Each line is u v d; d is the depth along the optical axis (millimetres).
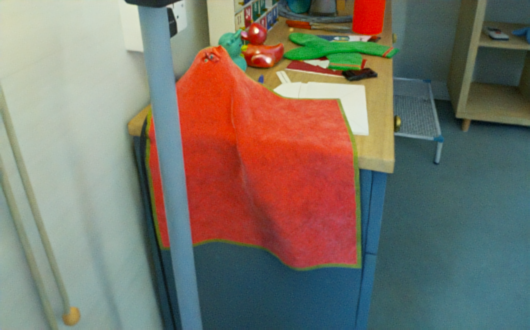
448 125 2150
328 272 665
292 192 589
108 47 602
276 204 593
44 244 469
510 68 2275
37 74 478
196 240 691
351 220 600
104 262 643
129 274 719
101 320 645
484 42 1860
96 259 622
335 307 693
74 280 574
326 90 729
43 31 481
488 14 2196
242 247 692
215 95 615
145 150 662
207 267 734
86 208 589
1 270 450
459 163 1851
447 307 1204
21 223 430
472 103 2082
